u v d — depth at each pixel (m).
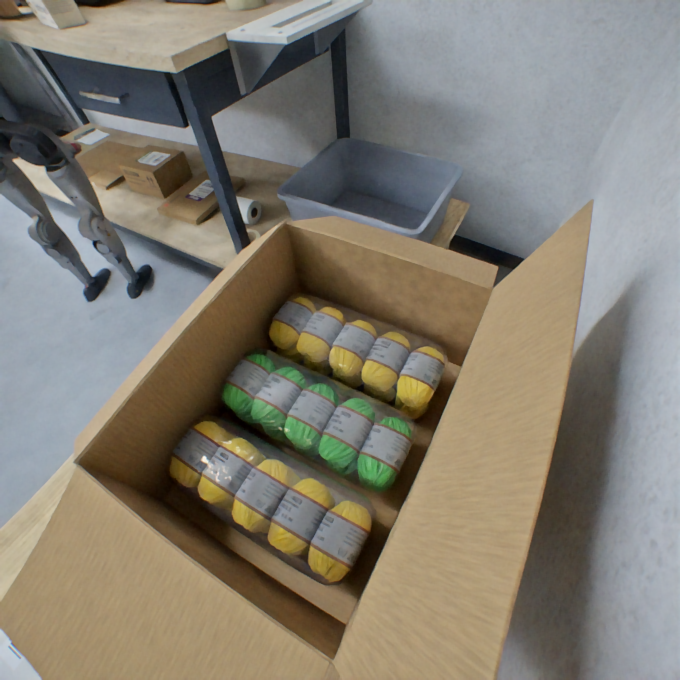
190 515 0.483
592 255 0.556
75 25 0.811
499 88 0.988
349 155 1.214
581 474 0.278
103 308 1.487
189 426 0.499
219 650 0.259
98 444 0.357
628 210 0.449
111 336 1.393
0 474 1.085
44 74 2.131
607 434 0.264
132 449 0.407
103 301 1.512
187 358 0.446
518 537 0.157
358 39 1.082
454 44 0.962
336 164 1.210
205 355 0.477
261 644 0.254
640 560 0.172
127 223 1.473
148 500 0.412
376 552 0.445
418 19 0.960
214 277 1.539
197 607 0.272
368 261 0.510
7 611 0.311
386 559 0.269
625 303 0.337
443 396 0.566
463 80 1.022
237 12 0.803
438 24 0.945
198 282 1.529
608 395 0.292
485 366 0.321
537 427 0.196
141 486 0.444
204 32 0.709
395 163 1.147
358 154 1.193
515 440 0.209
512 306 0.340
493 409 0.260
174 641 0.269
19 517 0.492
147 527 0.301
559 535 0.265
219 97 0.817
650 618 0.154
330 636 0.304
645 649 0.151
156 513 0.371
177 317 1.424
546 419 0.192
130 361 1.316
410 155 1.100
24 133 0.948
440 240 1.143
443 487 0.260
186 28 0.743
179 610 0.275
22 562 0.458
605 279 0.436
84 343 1.382
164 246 1.415
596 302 0.438
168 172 1.512
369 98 1.224
